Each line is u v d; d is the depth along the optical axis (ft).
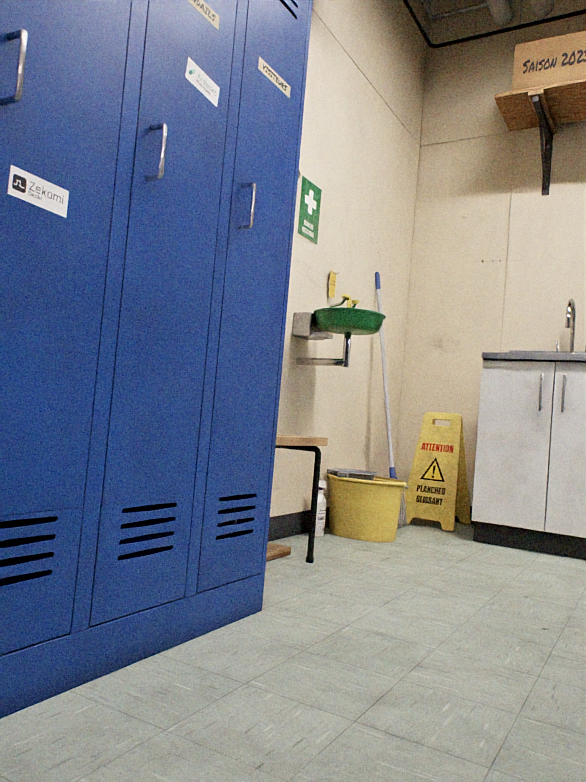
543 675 4.554
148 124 4.023
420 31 12.145
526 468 9.460
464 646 5.019
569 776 3.224
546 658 4.911
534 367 9.519
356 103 10.235
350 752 3.265
